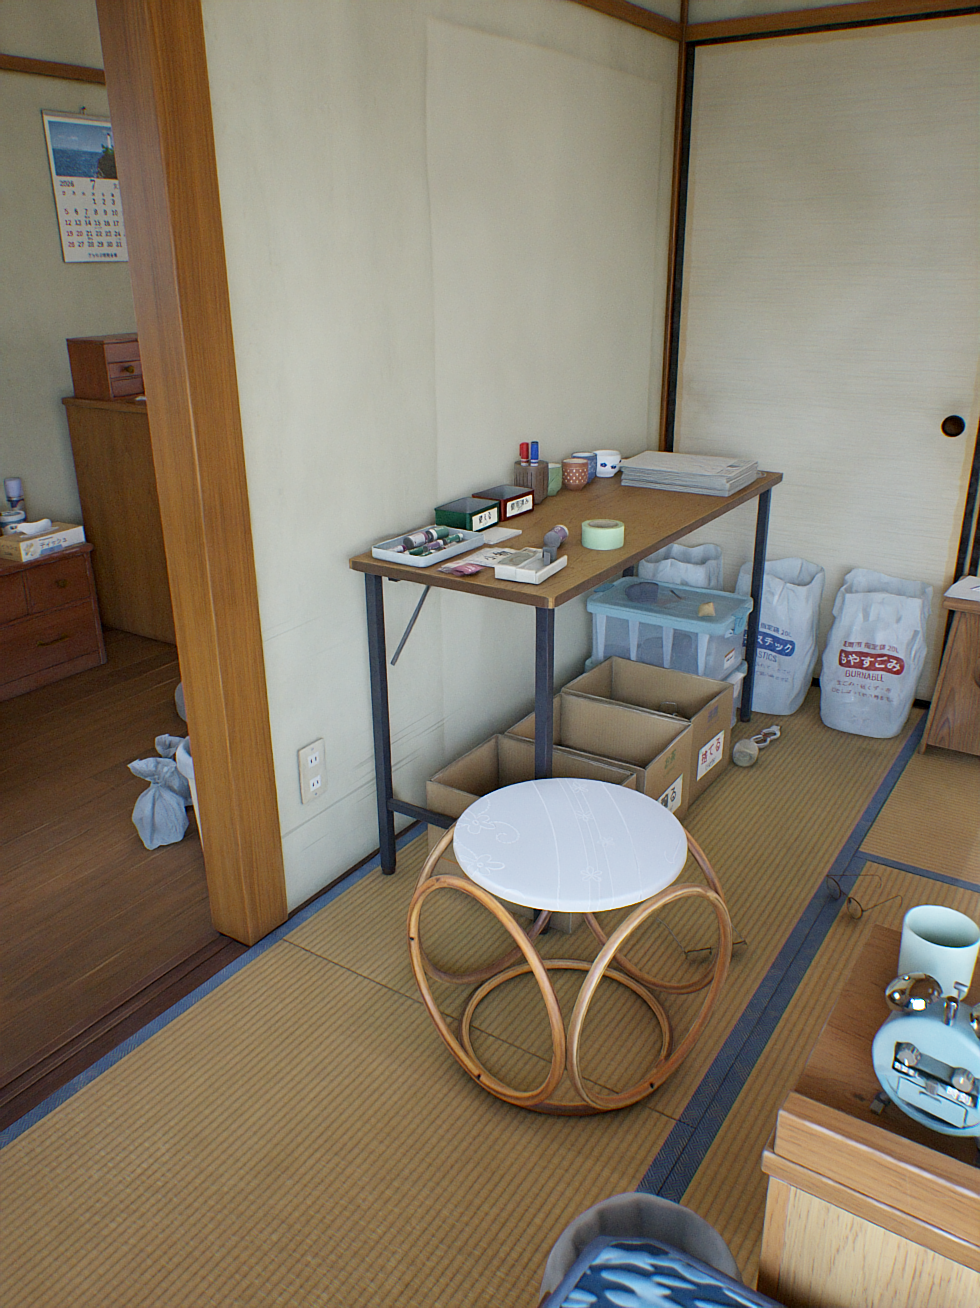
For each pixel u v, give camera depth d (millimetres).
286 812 2164
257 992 1997
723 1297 873
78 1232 1510
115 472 3654
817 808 2634
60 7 3438
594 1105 1621
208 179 1671
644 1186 1575
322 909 2247
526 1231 1505
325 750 2234
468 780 2390
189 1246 1487
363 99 1955
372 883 2338
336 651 2201
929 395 2926
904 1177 827
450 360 2346
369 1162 1622
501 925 2188
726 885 2319
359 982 2022
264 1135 1673
